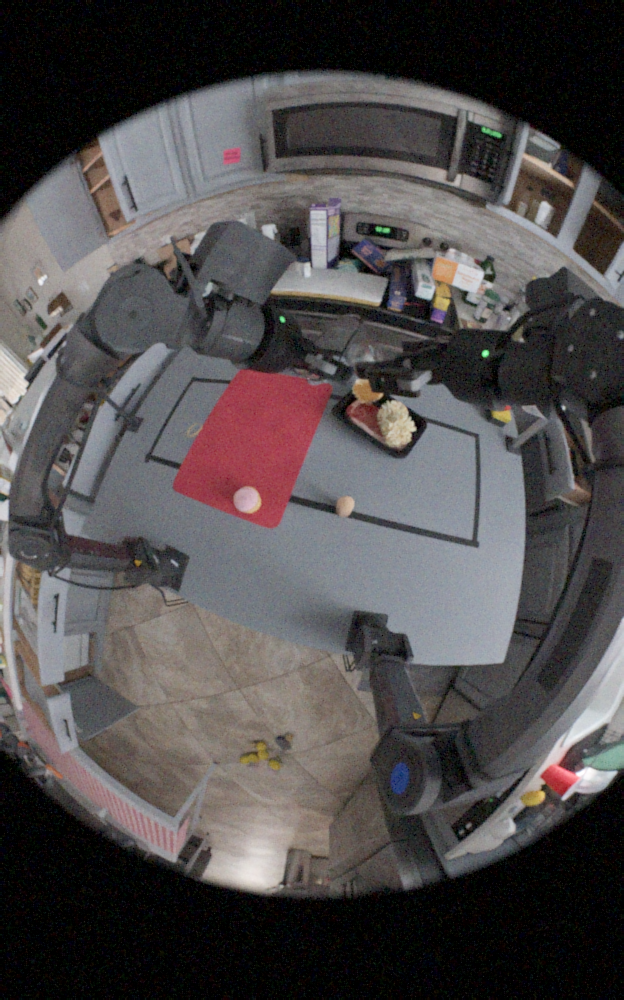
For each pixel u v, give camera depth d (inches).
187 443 23.88
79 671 26.74
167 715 32.57
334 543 20.18
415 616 17.75
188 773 23.58
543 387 4.13
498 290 27.69
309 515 21.06
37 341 43.98
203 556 19.71
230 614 17.94
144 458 23.40
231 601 18.36
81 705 16.34
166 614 43.64
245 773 26.78
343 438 23.71
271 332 7.10
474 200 11.79
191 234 28.56
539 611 22.80
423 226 21.12
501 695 20.20
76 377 3.50
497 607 17.38
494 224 15.37
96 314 2.63
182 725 31.91
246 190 19.04
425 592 18.47
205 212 23.13
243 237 3.61
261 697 37.50
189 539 20.24
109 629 40.21
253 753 30.03
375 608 18.16
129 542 13.73
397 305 24.25
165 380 27.89
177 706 34.29
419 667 39.56
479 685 26.44
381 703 7.04
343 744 32.32
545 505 29.36
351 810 16.85
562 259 12.71
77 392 3.81
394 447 22.44
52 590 16.03
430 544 19.95
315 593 18.71
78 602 29.81
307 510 21.21
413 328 25.72
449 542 19.95
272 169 10.30
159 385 27.61
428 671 38.99
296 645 42.47
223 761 28.08
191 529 20.58
